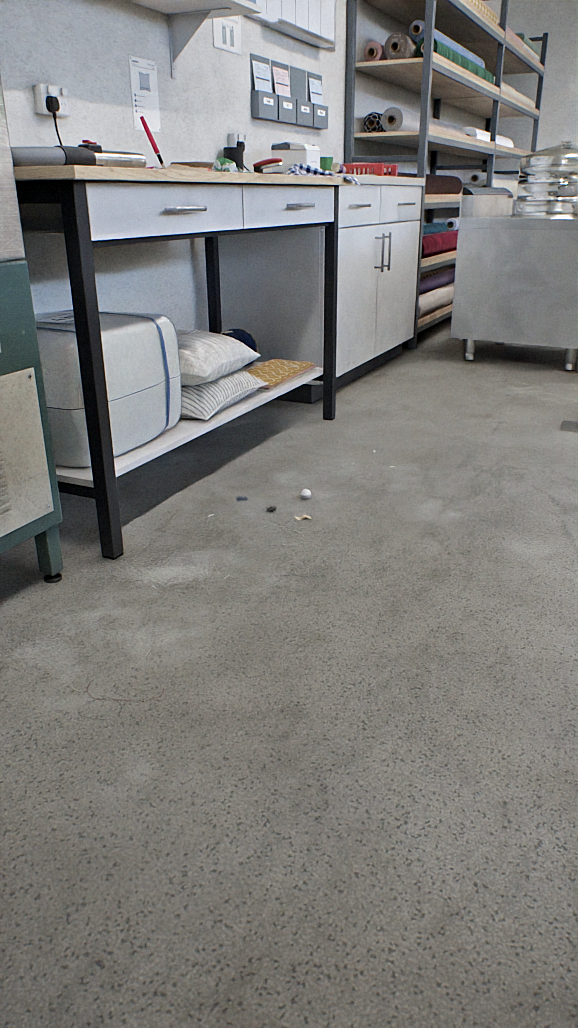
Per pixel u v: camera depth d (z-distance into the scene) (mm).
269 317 3173
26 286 1521
